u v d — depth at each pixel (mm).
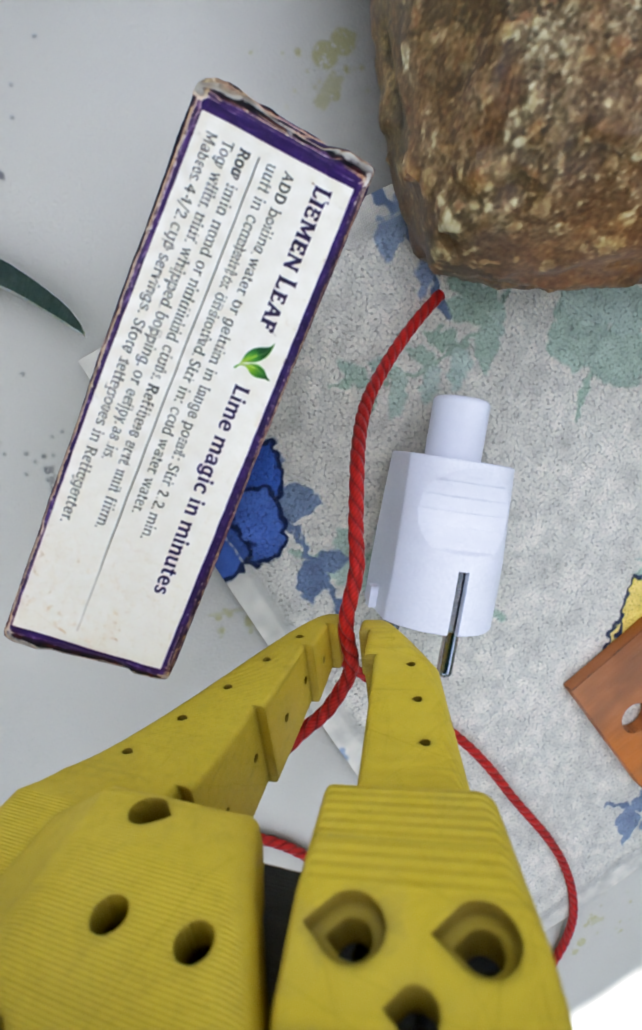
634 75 85
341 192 74
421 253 135
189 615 82
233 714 84
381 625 110
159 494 78
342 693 115
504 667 181
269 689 90
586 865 208
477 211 105
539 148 95
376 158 144
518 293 155
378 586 143
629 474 175
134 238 137
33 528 147
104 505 76
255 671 96
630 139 90
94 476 75
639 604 186
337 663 115
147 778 70
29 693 156
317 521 158
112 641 80
